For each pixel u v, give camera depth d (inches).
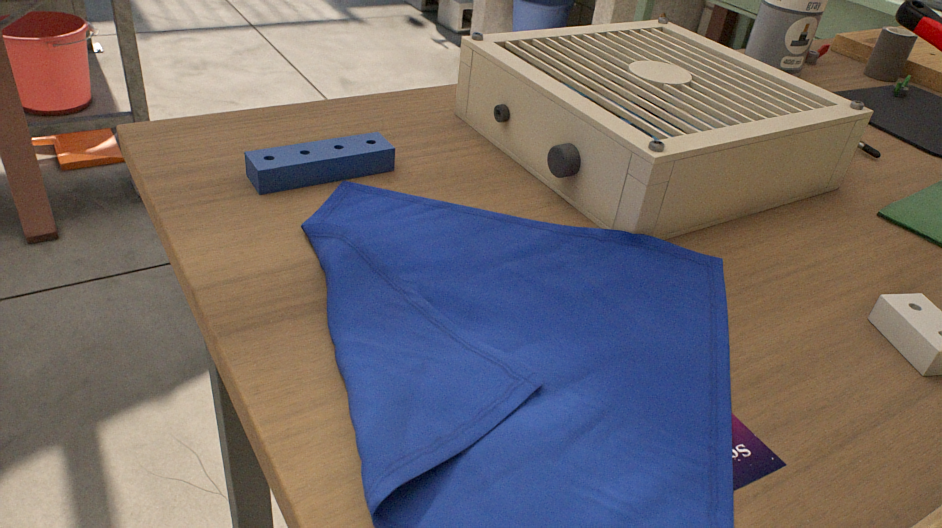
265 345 13.41
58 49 87.76
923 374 14.70
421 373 12.94
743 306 16.10
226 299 14.39
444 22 141.14
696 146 16.82
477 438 11.96
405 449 11.20
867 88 29.65
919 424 13.55
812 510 11.61
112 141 88.19
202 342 61.06
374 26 137.12
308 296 14.74
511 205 18.74
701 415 13.04
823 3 28.47
